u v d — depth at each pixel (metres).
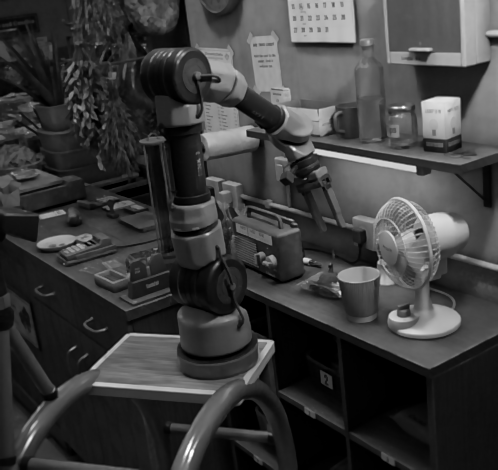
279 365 2.213
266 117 1.761
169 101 1.537
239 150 2.518
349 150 1.972
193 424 1.473
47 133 3.990
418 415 1.958
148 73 1.545
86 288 2.525
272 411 1.833
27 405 3.635
